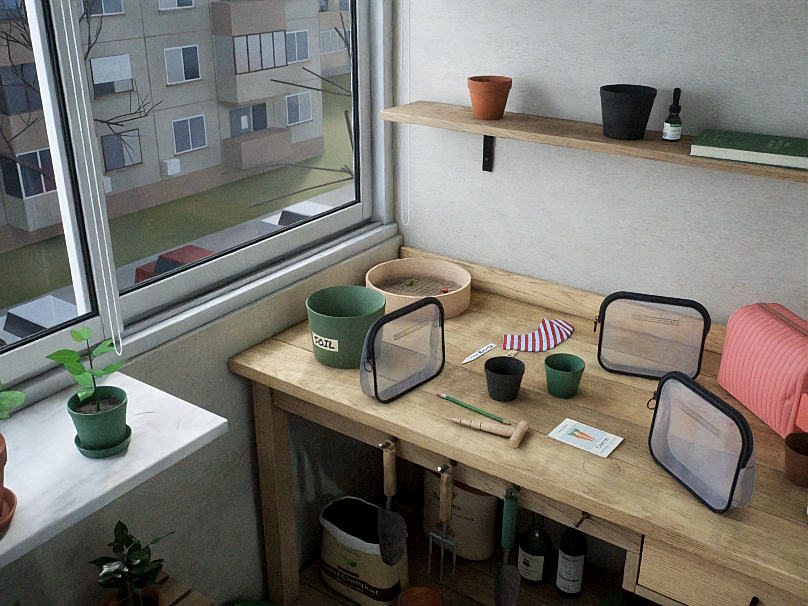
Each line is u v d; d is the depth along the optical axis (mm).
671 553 1371
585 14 1789
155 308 1736
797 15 1558
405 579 2084
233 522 1976
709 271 1816
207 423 1415
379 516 1733
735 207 1739
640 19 1726
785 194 1674
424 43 2042
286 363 1801
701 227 1794
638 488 1399
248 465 1972
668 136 1680
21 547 1144
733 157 1546
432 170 2152
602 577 2180
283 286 1947
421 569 2207
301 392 1715
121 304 1649
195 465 1824
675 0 1674
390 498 1693
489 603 2096
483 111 1866
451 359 1818
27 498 1229
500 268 2130
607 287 1972
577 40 1818
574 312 2020
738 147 1540
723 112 1691
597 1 1765
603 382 1726
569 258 2005
